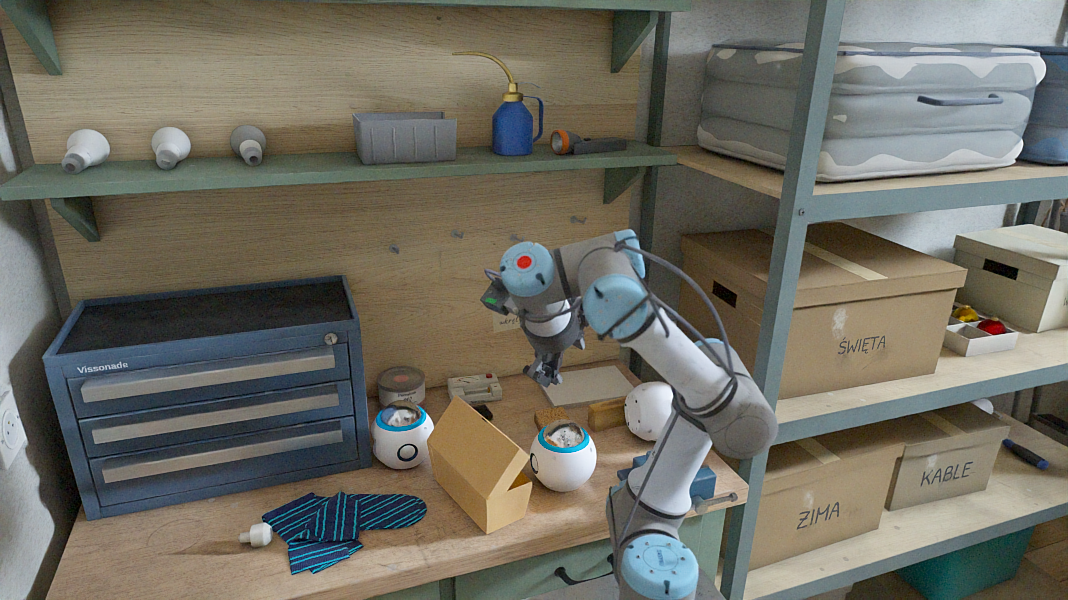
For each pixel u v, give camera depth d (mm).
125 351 1047
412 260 1425
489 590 1141
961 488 1793
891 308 1381
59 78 1106
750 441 744
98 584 998
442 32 1285
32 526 1035
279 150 1260
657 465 889
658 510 883
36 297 1158
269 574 1023
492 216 1453
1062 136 1385
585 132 1458
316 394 1153
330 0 1045
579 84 1415
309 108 1252
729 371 729
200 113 1194
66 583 999
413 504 1170
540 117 1333
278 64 1209
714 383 735
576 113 1436
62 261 1201
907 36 1709
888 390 1422
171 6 1124
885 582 2075
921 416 1780
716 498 1125
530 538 1107
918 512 1737
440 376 1547
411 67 1288
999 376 1490
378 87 1281
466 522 1138
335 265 1372
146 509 1148
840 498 1570
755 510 1353
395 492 1206
